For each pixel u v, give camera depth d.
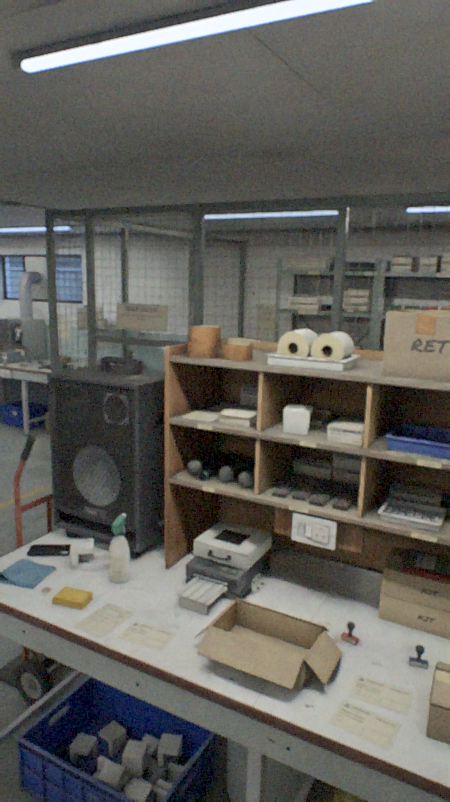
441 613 1.608
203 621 1.672
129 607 1.733
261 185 2.930
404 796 1.198
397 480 1.872
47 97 1.565
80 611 1.705
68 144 2.120
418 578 1.625
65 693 2.510
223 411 1.824
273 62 1.276
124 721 2.267
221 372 2.123
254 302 5.625
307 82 1.402
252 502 2.157
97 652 1.566
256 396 1.928
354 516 1.613
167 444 1.867
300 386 1.963
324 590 1.857
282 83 1.410
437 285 4.784
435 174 2.516
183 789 1.872
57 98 1.572
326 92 1.469
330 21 1.067
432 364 1.448
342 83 1.399
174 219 4.716
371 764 1.210
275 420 1.800
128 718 2.252
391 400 1.767
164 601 1.770
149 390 1.921
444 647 1.577
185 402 1.925
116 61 1.292
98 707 2.328
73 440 2.053
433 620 1.623
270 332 5.597
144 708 2.198
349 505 1.670
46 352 7.119
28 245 6.928
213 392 2.090
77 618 1.670
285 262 5.397
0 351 6.803
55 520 2.164
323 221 4.580
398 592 1.661
